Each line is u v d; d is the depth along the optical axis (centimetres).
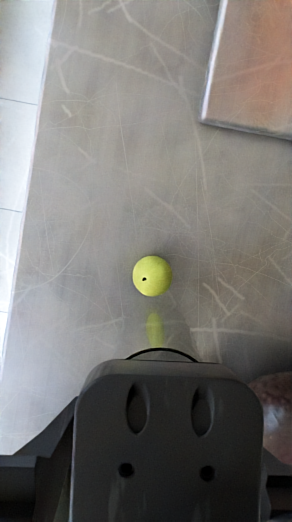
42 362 46.6
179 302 46.0
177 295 45.9
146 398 14.0
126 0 41.8
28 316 45.8
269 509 20.6
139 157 43.9
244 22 38.1
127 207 44.5
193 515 13.9
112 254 45.1
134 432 14.0
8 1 125.4
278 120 39.3
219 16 38.3
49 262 45.1
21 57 127.5
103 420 13.8
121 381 13.8
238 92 38.9
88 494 13.8
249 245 45.3
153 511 13.8
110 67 42.6
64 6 41.7
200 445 13.9
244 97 38.9
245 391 14.0
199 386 13.9
